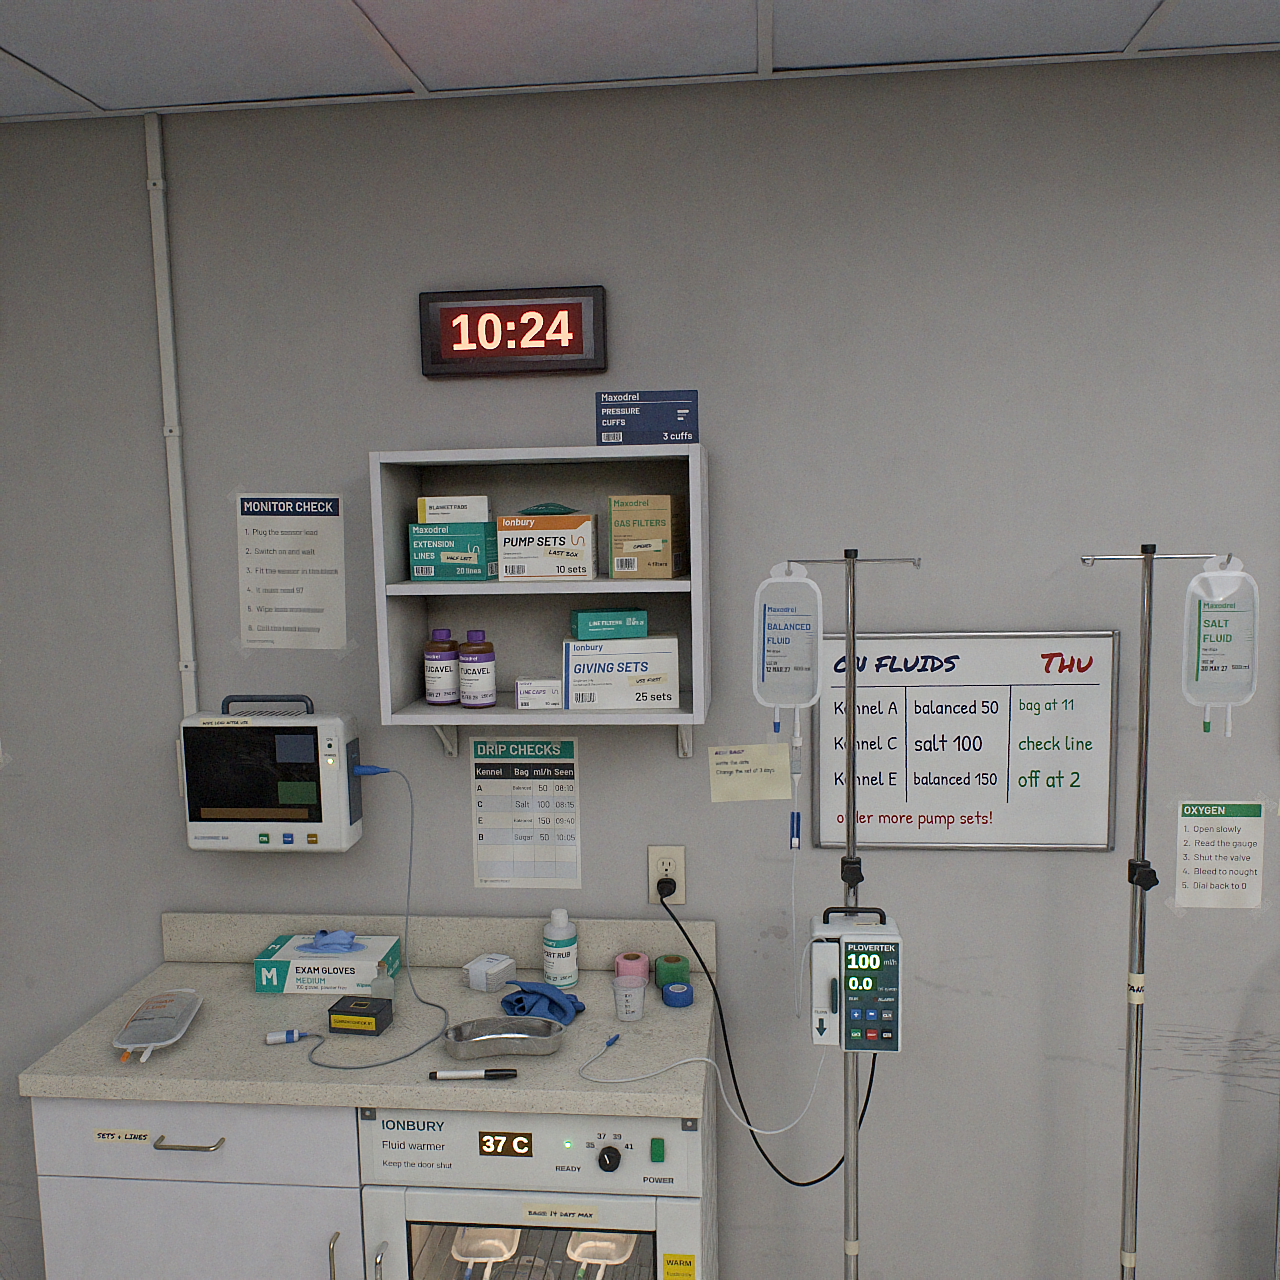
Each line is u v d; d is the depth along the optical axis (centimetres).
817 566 216.9
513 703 210.2
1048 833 217.4
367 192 217.1
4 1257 251.0
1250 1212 222.8
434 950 230.7
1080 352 207.9
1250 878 215.4
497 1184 186.9
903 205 208.0
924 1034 225.1
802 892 224.3
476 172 214.7
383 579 198.8
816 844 221.5
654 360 215.5
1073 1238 226.9
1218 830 215.0
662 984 217.6
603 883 228.0
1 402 228.9
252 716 212.9
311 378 222.2
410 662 212.5
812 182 209.1
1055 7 182.0
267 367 222.8
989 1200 227.7
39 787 237.6
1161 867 217.0
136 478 228.0
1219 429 207.1
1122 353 207.2
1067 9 182.8
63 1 172.8
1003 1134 225.9
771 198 210.1
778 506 216.3
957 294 208.8
